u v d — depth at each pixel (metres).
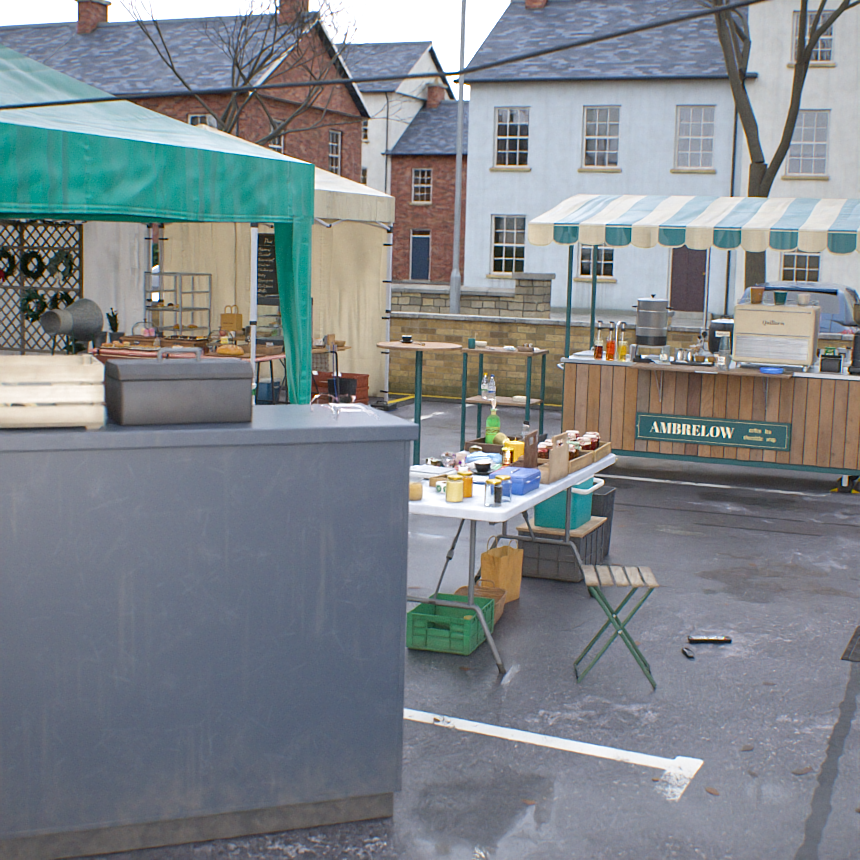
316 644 4.111
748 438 10.621
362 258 14.904
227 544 3.965
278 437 3.957
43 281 16.578
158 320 17.415
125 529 3.847
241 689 4.041
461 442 11.525
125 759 3.938
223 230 15.523
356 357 15.071
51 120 6.078
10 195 5.222
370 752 4.228
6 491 3.709
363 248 14.884
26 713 3.812
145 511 3.861
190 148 6.353
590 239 10.022
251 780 4.093
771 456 10.581
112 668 3.887
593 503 7.907
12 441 3.678
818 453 10.440
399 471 4.135
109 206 5.791
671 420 10.839
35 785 3.849
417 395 10.771
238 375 4.026
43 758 3.847
